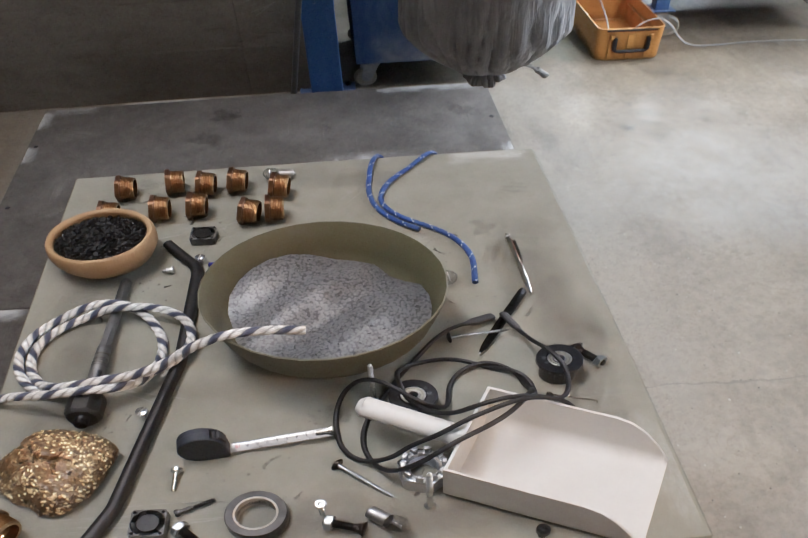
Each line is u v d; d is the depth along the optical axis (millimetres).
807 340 1799
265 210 1153
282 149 2372
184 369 956
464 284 1062
